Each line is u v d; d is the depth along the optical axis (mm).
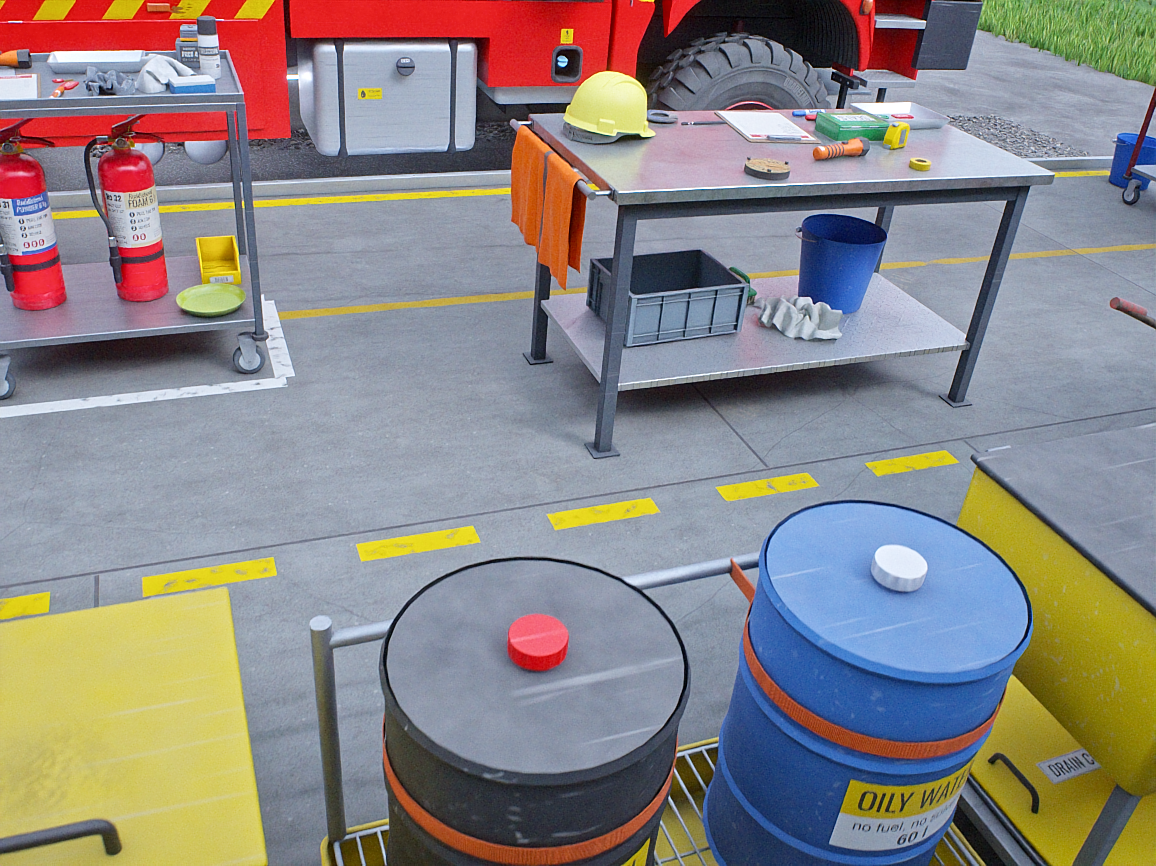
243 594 2356
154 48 4193
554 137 2872
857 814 1421
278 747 1993
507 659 1244
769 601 1406
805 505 2836
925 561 1418
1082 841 1756
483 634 1277
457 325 3611
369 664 2202
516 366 3388
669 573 1601
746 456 3027
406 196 4688
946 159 2999
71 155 6346
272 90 4464
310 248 4096
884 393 3428
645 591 2477
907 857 1484
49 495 2610
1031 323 4024
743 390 3369
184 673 1188
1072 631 1551
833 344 3205
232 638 1244
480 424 3065
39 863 965
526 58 4786
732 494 2853
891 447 3135
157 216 3068
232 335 3422
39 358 3196
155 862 977
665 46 5819
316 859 1791
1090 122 9285
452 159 6804
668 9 4897
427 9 4514
